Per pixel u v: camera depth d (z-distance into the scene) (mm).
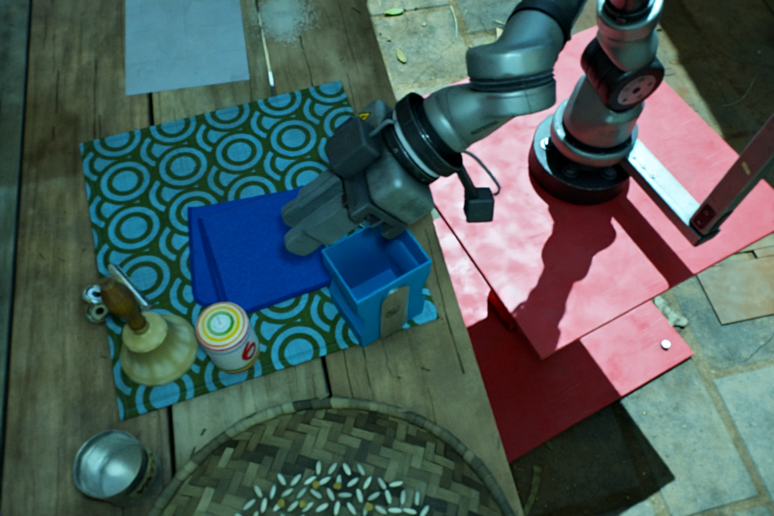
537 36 437
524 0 458
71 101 852
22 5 941
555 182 1000
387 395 664
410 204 470
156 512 555
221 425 646
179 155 808
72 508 606
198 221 750
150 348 626
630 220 1010
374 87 874
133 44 906
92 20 928
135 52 898
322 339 690
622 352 1508
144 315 639
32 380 666
